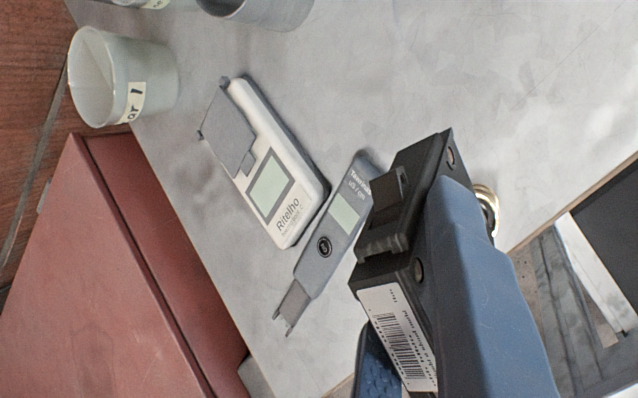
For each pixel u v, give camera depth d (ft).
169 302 1.513
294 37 1.088
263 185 1.096
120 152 1.701
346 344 1.166
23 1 1.846
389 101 0.987
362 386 0.423
